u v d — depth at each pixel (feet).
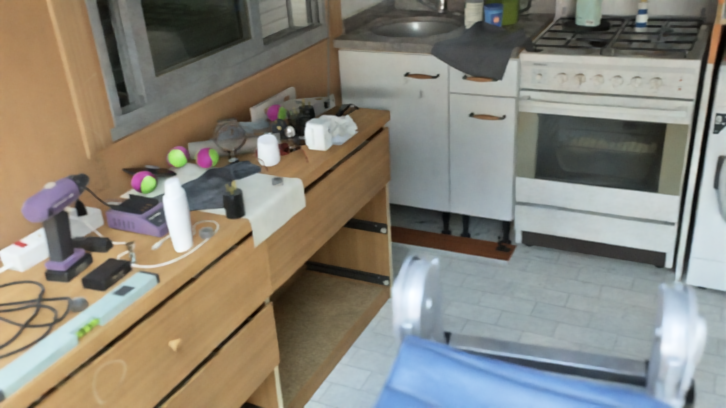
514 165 9.780
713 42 8.141
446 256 10.314
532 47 9.308
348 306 9.056
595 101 8.933
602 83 8.851
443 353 3.480
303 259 7.021
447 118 9.840
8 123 5.688
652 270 9.704
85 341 4.663
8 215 5.798
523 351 4.403
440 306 4.186
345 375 8.118
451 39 9.518
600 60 8.714
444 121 9.877
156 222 5.863
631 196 9.234
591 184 9.402
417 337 3.577
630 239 9.474
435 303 4.060
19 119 5.767
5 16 5.558
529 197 9.825
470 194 10.169
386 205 8.843
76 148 6.291
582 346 8.356
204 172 6.794
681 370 3.379
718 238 8.857
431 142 10.093
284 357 8.223
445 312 9.089
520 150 9.617
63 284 5.306
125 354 4.990
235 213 6.046
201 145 7.254
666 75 8.521
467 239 10.611
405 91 9.941
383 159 8.396
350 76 10.210
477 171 9.976
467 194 10.190
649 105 8.694
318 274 9.780
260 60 8.506
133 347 5.050
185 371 5.610
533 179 9.693
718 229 8.812
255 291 6.332
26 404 4.313
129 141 6.827
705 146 10.470
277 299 9.293
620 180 9.679
